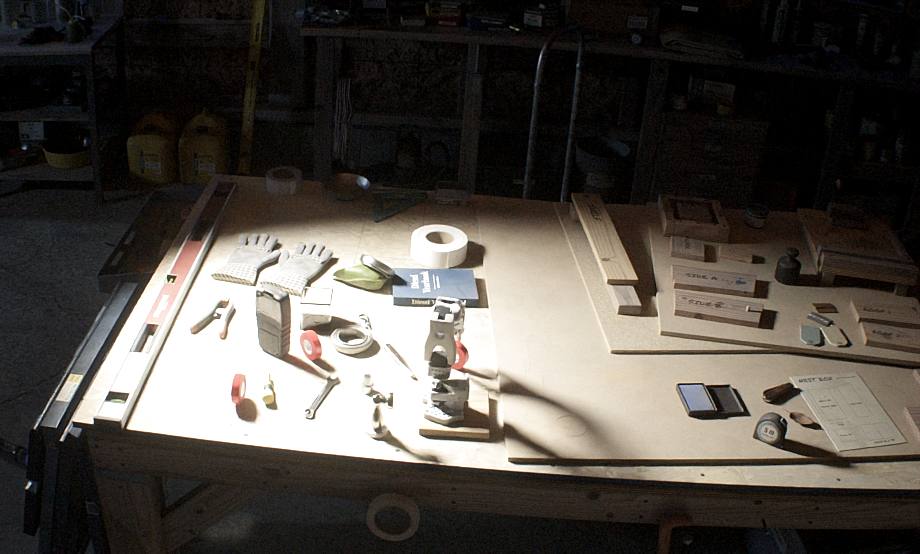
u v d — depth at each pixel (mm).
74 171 5045
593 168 5187
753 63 4814
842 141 5075
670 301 2647
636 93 5511
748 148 5066
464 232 2980
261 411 2197
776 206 5393
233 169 5502
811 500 2083
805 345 2501
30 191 5145
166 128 5244
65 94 4829
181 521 2274
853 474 2116
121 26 5097
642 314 2610
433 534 3227
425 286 2651
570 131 4558
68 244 4677
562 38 4825
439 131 5546
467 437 2173
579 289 2720
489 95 5552
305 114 5502
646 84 5524
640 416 2253
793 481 2092
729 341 2511
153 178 5257
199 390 2243
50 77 5144
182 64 5407
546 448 2138
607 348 2483
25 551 2960
